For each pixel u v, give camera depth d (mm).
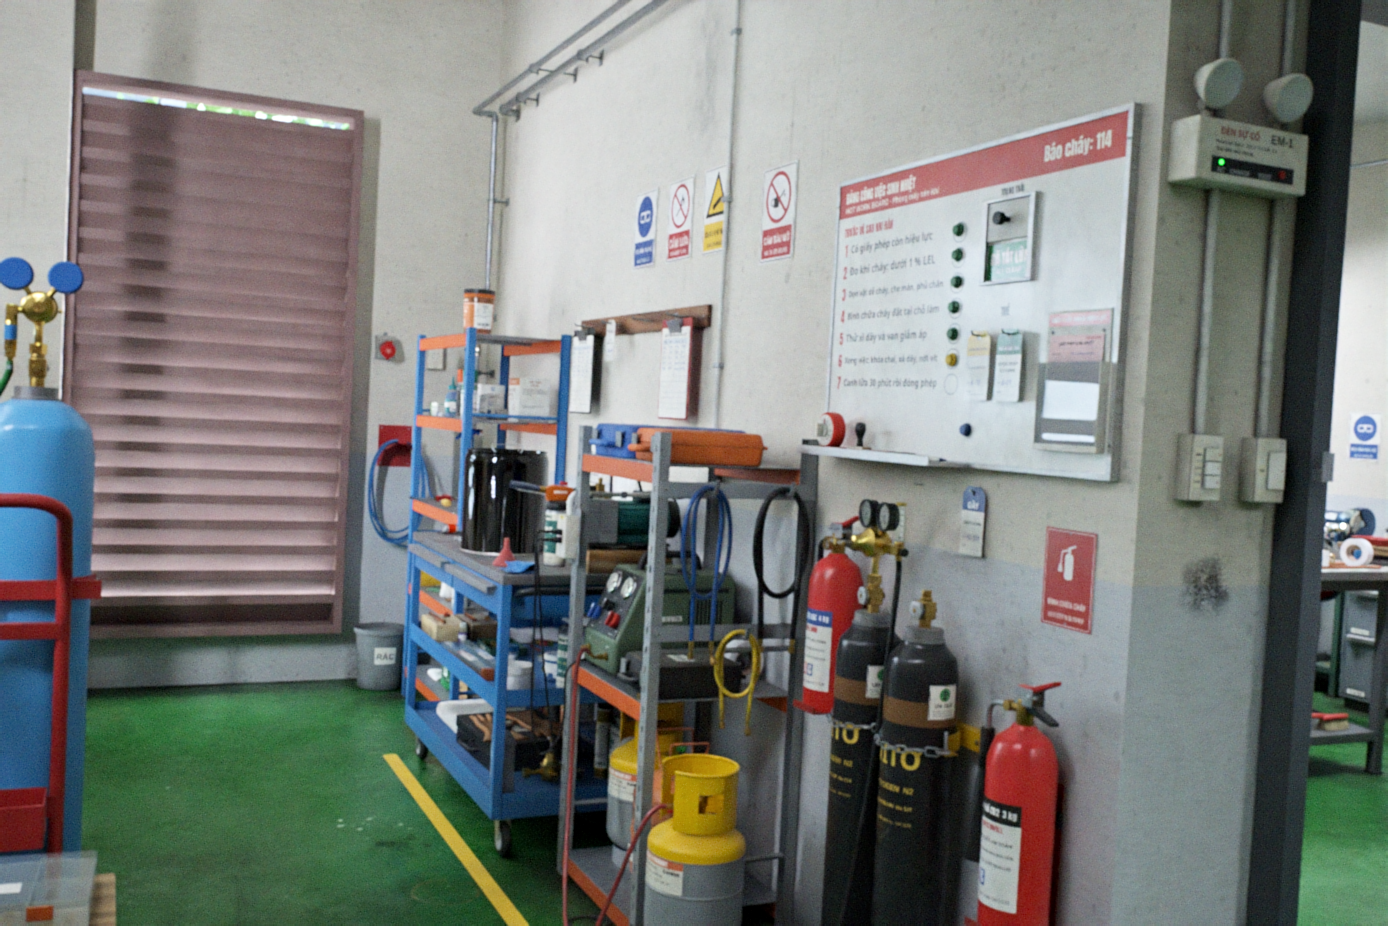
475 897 3484
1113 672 2337
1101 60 2420
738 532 3733
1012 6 2667
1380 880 4010
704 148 4039
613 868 3565
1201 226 2324
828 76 3349
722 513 3154
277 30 5806
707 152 4018
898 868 2628
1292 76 2279
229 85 5734
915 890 2620
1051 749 2392
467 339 4970
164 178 5550
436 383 6192
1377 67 6189
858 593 2861
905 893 2623
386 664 5866
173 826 3919
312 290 5813
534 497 4246
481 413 5008
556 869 3724
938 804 2623
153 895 3381
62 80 5254
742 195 3784
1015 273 2600
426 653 6243
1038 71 2585
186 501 5613
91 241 5416
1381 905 3790
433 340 5502
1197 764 2391
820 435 3125
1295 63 2399
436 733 4521
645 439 3310
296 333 5771
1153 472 2308
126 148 5484
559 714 4641
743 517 3707
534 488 3968
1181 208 2302
